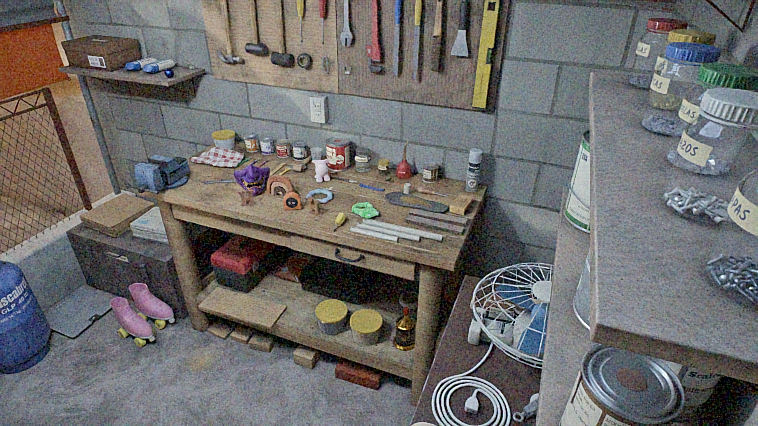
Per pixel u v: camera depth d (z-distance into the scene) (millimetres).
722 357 328
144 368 2193
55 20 2325
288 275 2390
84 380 2127
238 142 2375
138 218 2443
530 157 1862
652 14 1474
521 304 1104
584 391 512
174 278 2337
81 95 2691
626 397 490
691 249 438
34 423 1931
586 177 946
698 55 622
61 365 2199
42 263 2448
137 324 2262
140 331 2251
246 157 2216
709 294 382
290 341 2350
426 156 2037
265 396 2067
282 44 1975
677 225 474
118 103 2605
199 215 1952
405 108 1963
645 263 419
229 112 2333
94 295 2592
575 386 541
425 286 1664
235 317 2135
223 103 2319
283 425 1944
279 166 2123
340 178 2019
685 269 411
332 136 2171
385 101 1982
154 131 2605
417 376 1923
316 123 2169
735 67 543
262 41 2042
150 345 2317
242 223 1874
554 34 1612
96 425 1930
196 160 2127
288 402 2042
